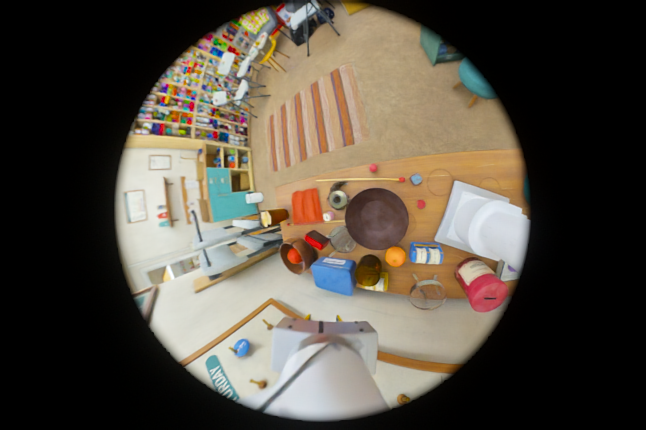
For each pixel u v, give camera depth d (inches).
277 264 27.54
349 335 3.77
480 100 14.71
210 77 44.05
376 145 37.10
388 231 12.61
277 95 57.50
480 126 17.36
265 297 16.54
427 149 28.63
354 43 29.07
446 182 8.81
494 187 5.94
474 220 5.78
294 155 57.26
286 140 58.64
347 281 13.79
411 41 18.73
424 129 27.63
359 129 38.75
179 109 35.07
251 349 7.62
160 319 7.26
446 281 9.56
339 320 6.70
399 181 11.45
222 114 58.23
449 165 8.35
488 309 4.11
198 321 9.74
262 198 78.58
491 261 6.44
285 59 49.22
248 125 76.24
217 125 56.99
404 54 22.26
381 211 12.98
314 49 38.58
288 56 47.60
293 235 21.96
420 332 7.67
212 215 55.63
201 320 10.06
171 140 36.62
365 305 13.43
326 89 41.37
